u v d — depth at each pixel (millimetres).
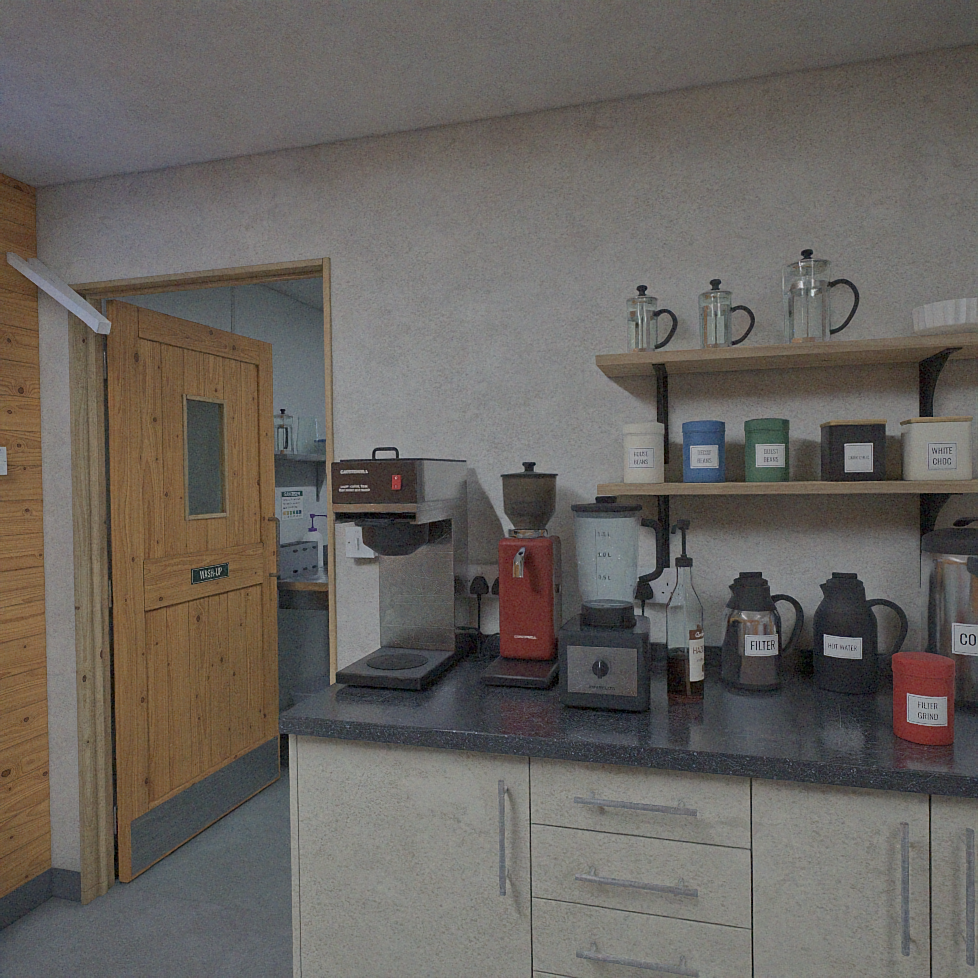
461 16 1516
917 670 1271
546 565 1738
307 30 1556
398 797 1451
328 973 1501
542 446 1928
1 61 1655
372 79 1752
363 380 2065
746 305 1783
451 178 1983
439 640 1852
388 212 2035
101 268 2304
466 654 1955
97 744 2395
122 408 2464
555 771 1363
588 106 1878
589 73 1739
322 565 3890
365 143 2050
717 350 1594
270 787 3229
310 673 4017
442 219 1992
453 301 1988
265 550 3225
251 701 3138
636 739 1314
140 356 2556
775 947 1263
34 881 2338
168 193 2231
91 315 2051
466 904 1416
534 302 1927
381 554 1714
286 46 1613
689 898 1301
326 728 1447
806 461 1753
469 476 1985
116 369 2442
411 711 1488
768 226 1766
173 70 1701
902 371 1693
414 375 2023
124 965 2059
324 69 1706
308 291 3739
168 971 2031
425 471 1652
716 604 1816
